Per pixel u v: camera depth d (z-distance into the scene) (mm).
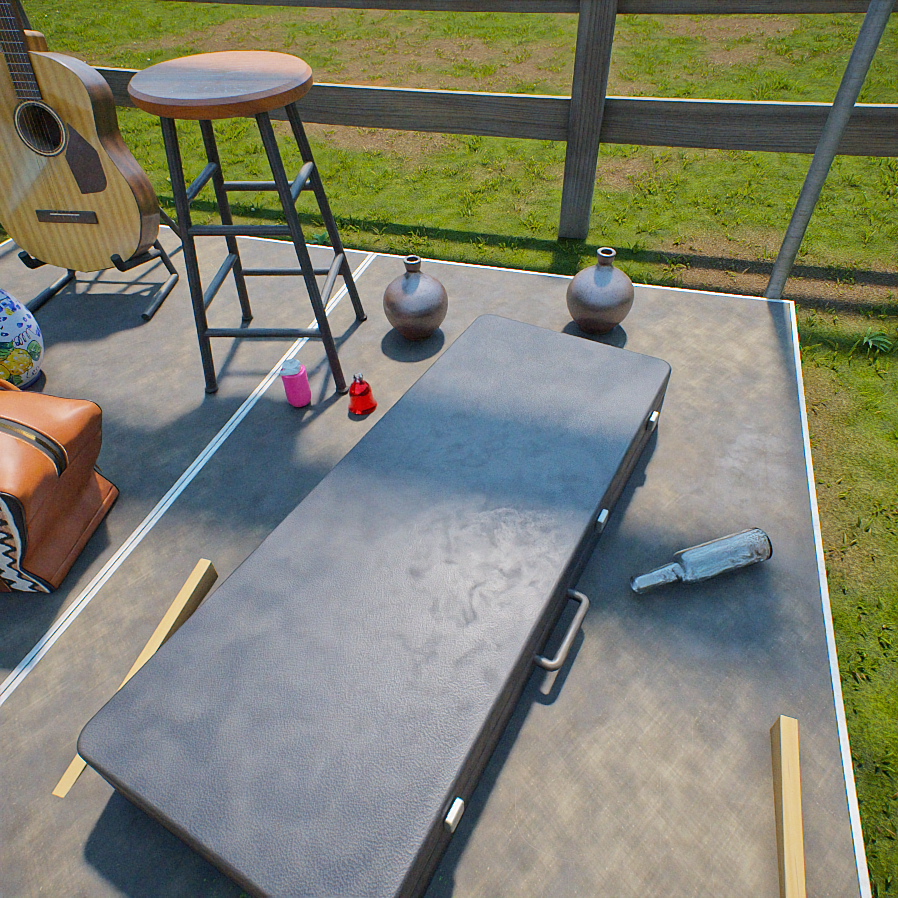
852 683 1113
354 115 2400
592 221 2436
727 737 908
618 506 1218
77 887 812
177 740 788
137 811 869
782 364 1514
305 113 2454
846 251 2185
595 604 1066
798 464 1280
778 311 1675
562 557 960
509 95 2193
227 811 729
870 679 1117
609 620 1044
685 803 850
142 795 745
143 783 754
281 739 783
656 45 4179
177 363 1609
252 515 1236
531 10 2013
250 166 2944
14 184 1659
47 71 1523
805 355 1767
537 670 987
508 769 886
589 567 1120
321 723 794
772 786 862
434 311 1559
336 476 1100
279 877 682
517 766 888
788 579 1090
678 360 1541
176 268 1969
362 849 696
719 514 1195
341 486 1082
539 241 2337
